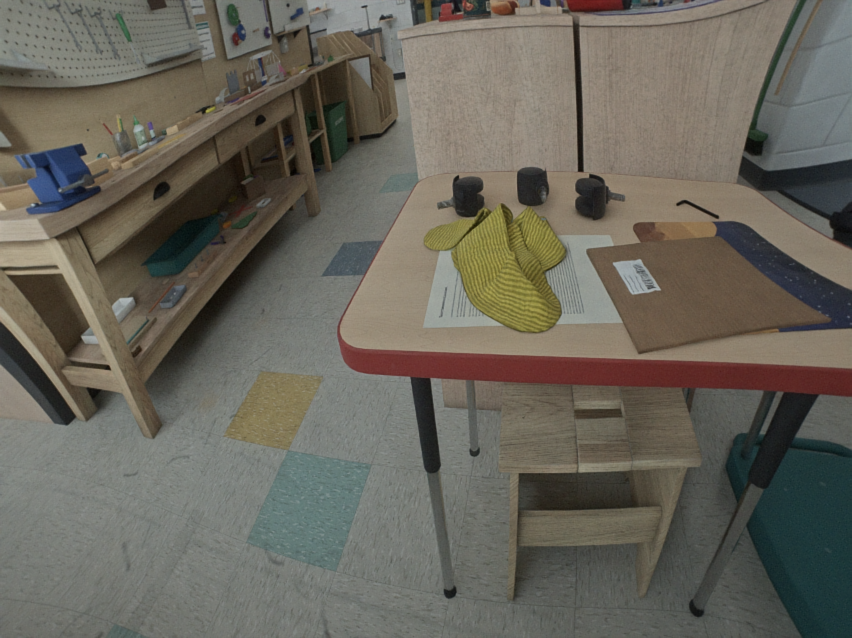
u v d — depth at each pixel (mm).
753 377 419
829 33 1876
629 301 531
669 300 517
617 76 814
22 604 1058
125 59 1797
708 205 717
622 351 474
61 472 1415
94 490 1320
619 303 531
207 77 2393
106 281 1800
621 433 699
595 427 722
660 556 891
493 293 575
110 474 1367
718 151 813
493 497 1125
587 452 688
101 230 1233
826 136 2042
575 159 935
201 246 2055
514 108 920
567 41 812
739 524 631
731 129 785
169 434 1486
